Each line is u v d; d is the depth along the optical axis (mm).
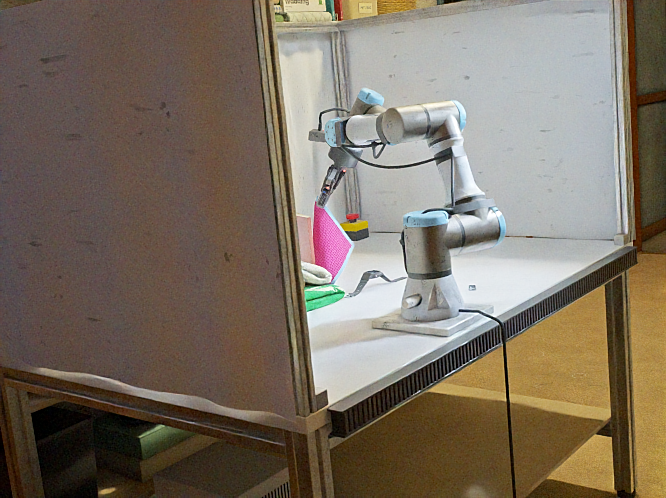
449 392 2763
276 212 1314
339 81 2852
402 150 2791
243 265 1361
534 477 2144
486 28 2534
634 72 5320
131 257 1519
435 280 1754
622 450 2470
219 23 1290
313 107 2798
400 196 2836
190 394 1507
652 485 2544
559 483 2610
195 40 1320
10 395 1936
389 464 2295
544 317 1911
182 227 1430
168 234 1458
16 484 1991
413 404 2693
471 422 2513
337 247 2221
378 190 2889
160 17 1357
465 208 1796
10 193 1709
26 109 1626
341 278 2285
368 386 1474
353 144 1975
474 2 2494
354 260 2496
